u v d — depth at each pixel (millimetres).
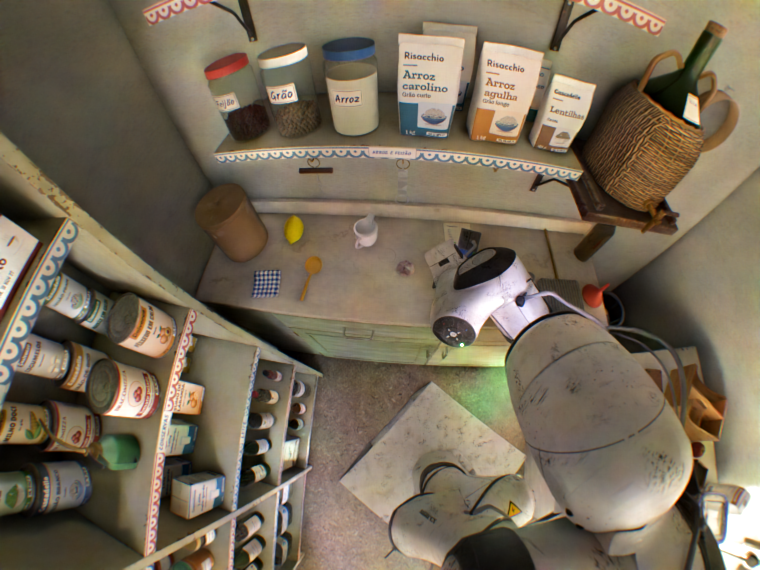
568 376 151
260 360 1091
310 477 1224
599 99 520
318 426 1378
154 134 580
